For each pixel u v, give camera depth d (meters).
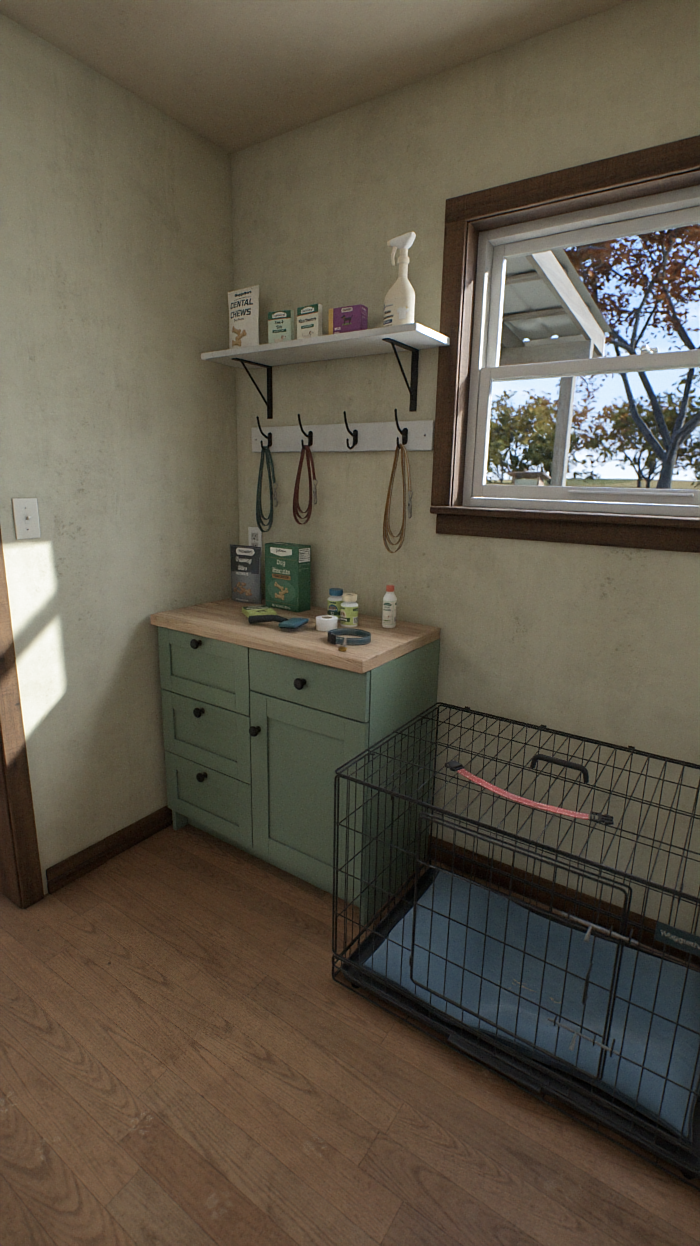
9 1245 1.034
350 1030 1.467
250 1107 1.279
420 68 1.628
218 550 2.321
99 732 1.999
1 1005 1.511
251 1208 1.099
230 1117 1.258
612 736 1.712
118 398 1.875
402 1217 1.090
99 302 1.776
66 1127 1.229
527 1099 1.308
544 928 1.740
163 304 1.957
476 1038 1.428
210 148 2.014
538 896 1.929
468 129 1.630
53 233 1.637
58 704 1.861
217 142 2.014
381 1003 1.545
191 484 2.164
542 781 1.858
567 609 1.719
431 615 1.973
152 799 2.232
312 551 2.206
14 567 1.687
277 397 2.167
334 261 1.937
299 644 1.718
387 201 1.799
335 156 1.867
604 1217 1.094
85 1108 1.268
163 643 2.083
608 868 1.111
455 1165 1.177
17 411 1.630
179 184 1.938
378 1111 1.277
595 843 1.798
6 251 1.547
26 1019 1.474
